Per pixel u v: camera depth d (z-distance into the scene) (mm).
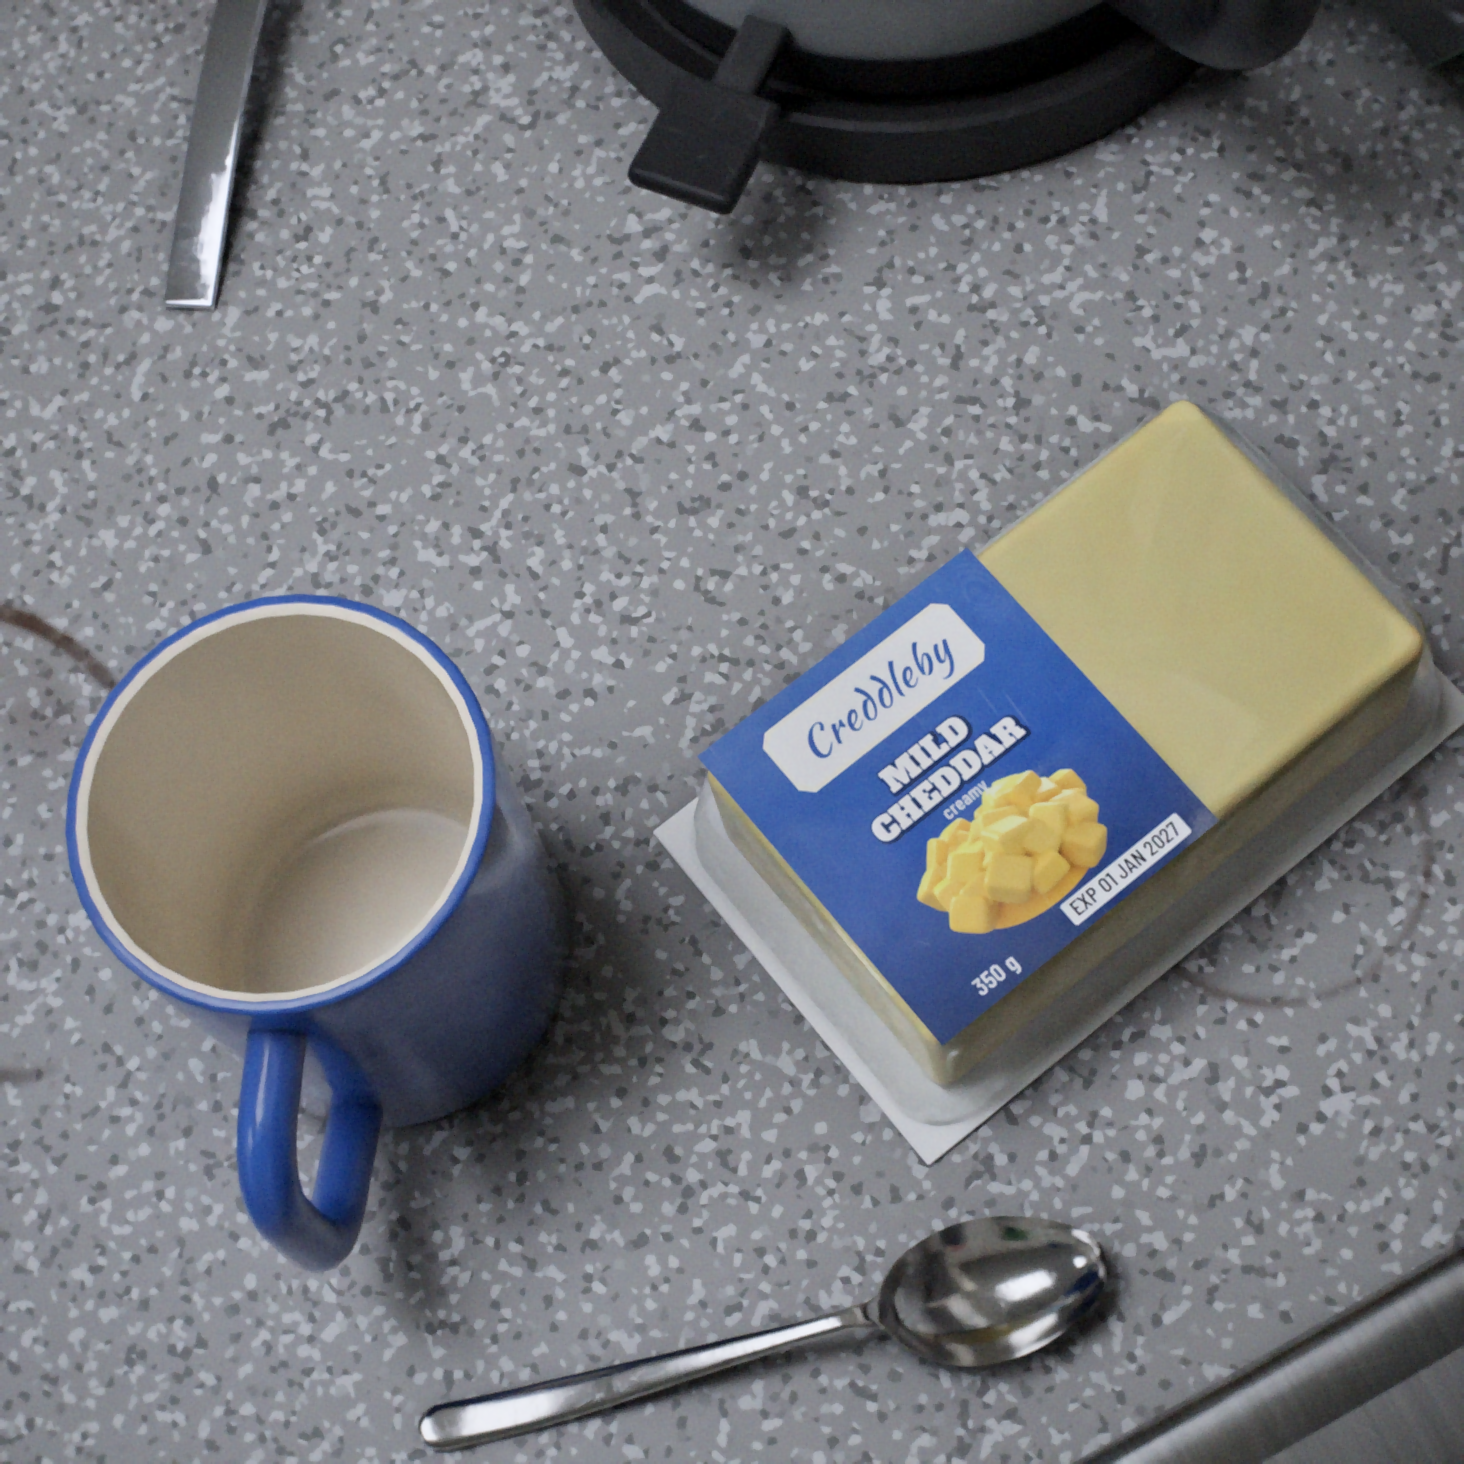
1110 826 523
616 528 604
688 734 583
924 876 523
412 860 573
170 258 639
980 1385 526
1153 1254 531
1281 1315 524
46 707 603
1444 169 615
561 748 585
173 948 525
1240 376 601
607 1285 541
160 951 510
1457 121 620
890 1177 543
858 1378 529
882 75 608
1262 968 551
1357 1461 510
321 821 577
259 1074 476
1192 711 530
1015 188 625
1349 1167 533
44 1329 550
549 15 658
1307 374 599
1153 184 622
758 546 598
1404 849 556
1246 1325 524
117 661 605
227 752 536
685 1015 560
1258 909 555
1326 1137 536
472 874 475
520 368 621
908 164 620
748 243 627
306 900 572
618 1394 527
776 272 624
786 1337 521
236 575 610
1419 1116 536
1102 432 599
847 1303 535
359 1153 528
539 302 628
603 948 568
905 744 534
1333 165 619
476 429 617
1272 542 541
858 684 539
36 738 600
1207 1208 534
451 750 542
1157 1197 536
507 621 598
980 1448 521
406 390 623
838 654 542
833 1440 525
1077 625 539
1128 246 616
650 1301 539
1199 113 628
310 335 631
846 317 617
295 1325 545
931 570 591
